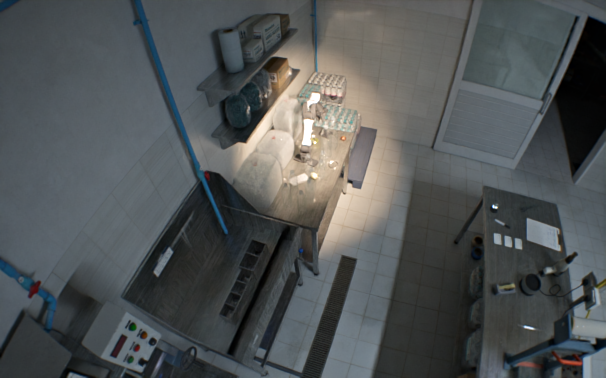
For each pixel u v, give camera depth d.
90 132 0.999
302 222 2.080
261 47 1.721
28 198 0.793
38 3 0.635
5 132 0.667
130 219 1.313
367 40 2.963
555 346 1.044
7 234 0.726
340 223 3.021
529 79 2.587
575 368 1.101
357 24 2.865
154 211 1.474
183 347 1.986
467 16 2.410
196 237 1.877
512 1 2.131
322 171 2.381
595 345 0.998
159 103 1.330
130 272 1.368
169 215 1.603
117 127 1.125
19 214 0.766
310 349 2.246
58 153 0.882
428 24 2.613
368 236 2.910
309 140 2.338
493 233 1.944
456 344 1.993
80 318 1.020
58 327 0.958
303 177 2.347
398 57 2.988
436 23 2.576
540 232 1.911
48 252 0.900
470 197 3.162
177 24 1.277
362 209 3.121
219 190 1.968
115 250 1.248
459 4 2.357
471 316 2.050
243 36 1.753
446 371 2.052
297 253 2.074
